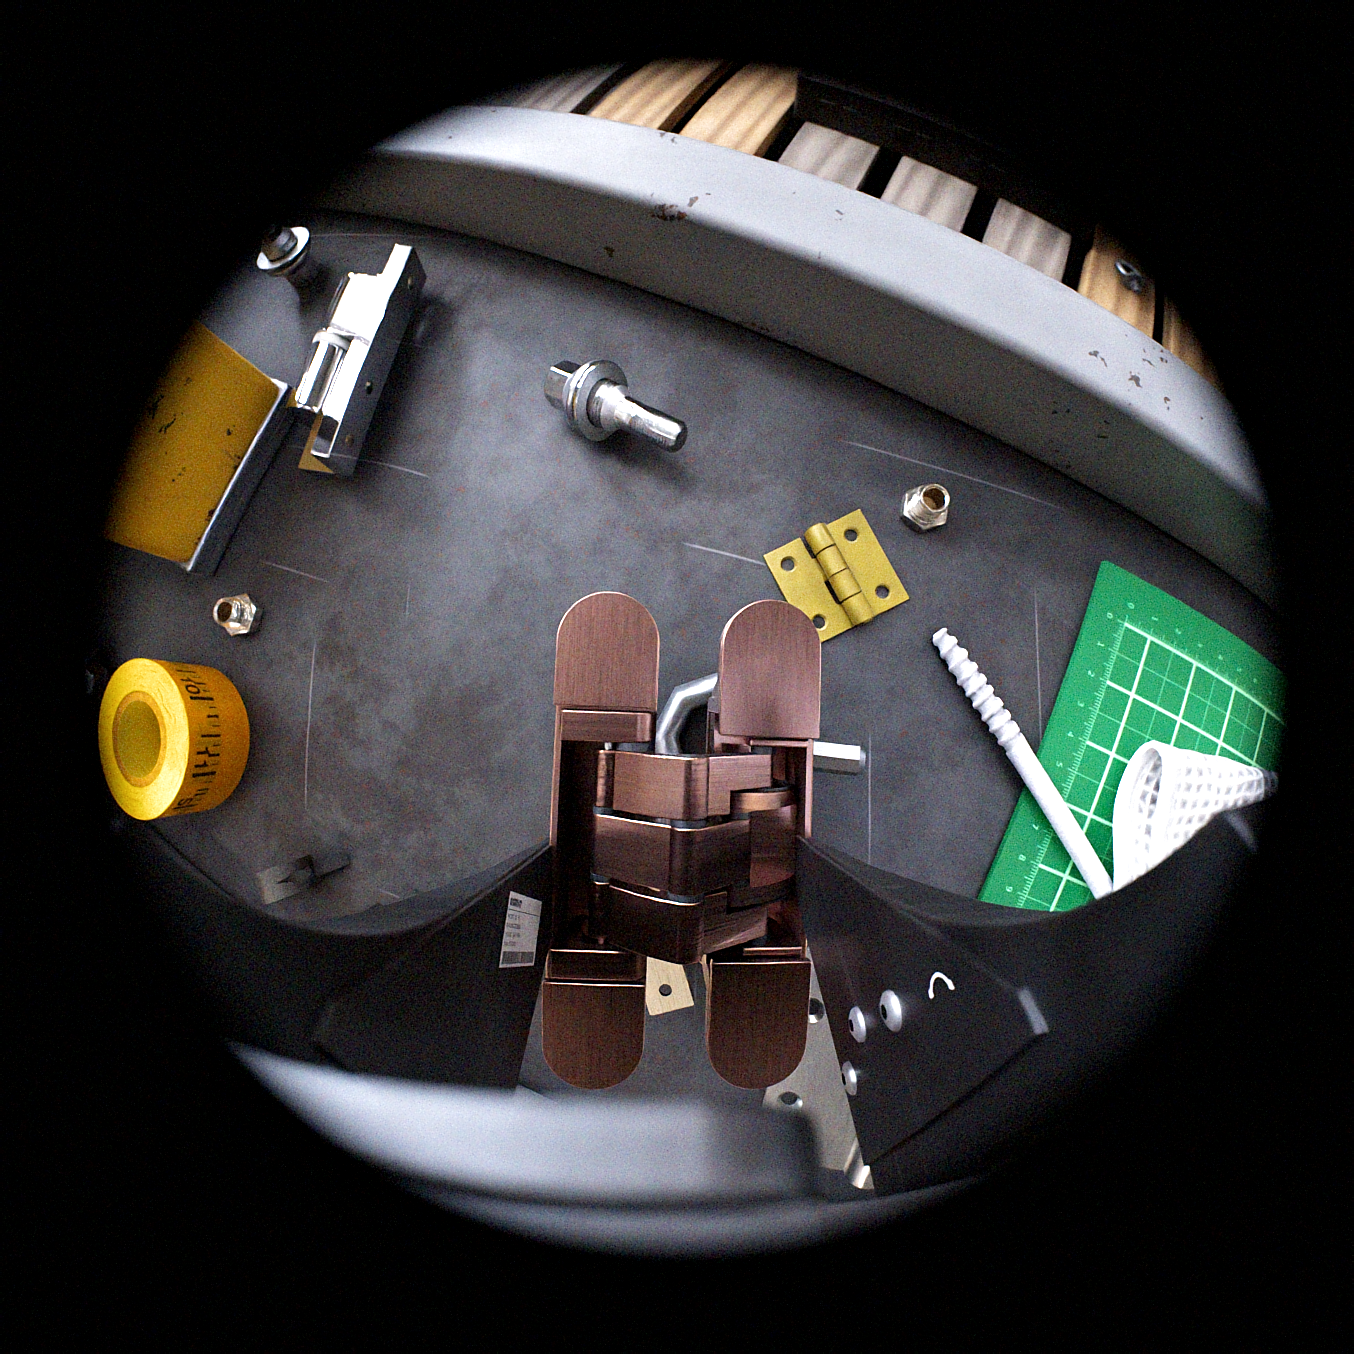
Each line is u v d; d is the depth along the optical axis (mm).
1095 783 186
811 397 208
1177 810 172
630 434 209
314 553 210
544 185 175
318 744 202
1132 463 173
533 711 200
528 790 197
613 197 170
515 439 211
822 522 203
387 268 191
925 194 744
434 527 209
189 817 201
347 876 196
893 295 161
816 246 161
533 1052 187
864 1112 83
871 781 193
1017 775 191
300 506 212
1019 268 158
